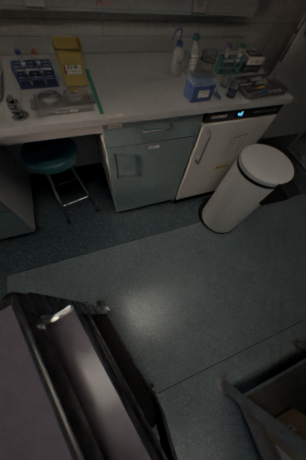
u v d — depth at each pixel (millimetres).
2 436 219
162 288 1341
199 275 1414
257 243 1598
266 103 957
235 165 1103
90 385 317
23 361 252
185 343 1199
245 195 1117
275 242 1622
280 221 1734
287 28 1193
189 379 1115
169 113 821
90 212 1561
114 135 848
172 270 1409
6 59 859
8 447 215
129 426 299
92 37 924
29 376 246
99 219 1540
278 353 1230
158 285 1347
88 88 824
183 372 1128
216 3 937
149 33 988
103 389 316
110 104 788
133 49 1014
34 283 1264
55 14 824
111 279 1331
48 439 222
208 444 995
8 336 263
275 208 1799
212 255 1501
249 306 1349
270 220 1726
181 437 996
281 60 1223
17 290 1234
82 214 1544
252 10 1012
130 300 1281
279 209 1799
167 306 1289
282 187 985
